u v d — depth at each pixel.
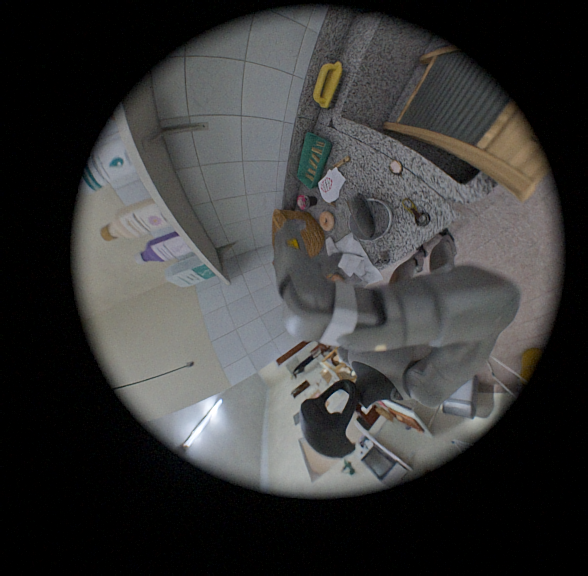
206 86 0.129
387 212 0.302
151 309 0.385
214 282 0.615
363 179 0.319
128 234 0.162
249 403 1.825
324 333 0.091
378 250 0.366
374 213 0.334
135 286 0.342
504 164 0.069
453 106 0.118
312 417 0.129
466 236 0.600
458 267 0.094
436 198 0.200
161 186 0.159
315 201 0.507
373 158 0.272
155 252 0.265
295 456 0.717
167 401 0.195
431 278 0.079
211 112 0.188
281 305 0.679
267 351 0.521
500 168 0.077
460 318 0.054
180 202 0.254
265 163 0.413
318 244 0.550
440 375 0.089
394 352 0.193
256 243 0.786
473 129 0.101
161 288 0.465
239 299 0.618
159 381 0.231
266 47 0.109
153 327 0.349
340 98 0.247
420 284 0.085
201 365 0.372
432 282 0.076
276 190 0.551
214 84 0.135
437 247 0.444
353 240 0.412
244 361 0.459
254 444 0.886
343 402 1.625
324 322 0.080
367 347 0.079
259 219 0.636
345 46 0.135
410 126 0.239
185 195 0.303
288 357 4.193
